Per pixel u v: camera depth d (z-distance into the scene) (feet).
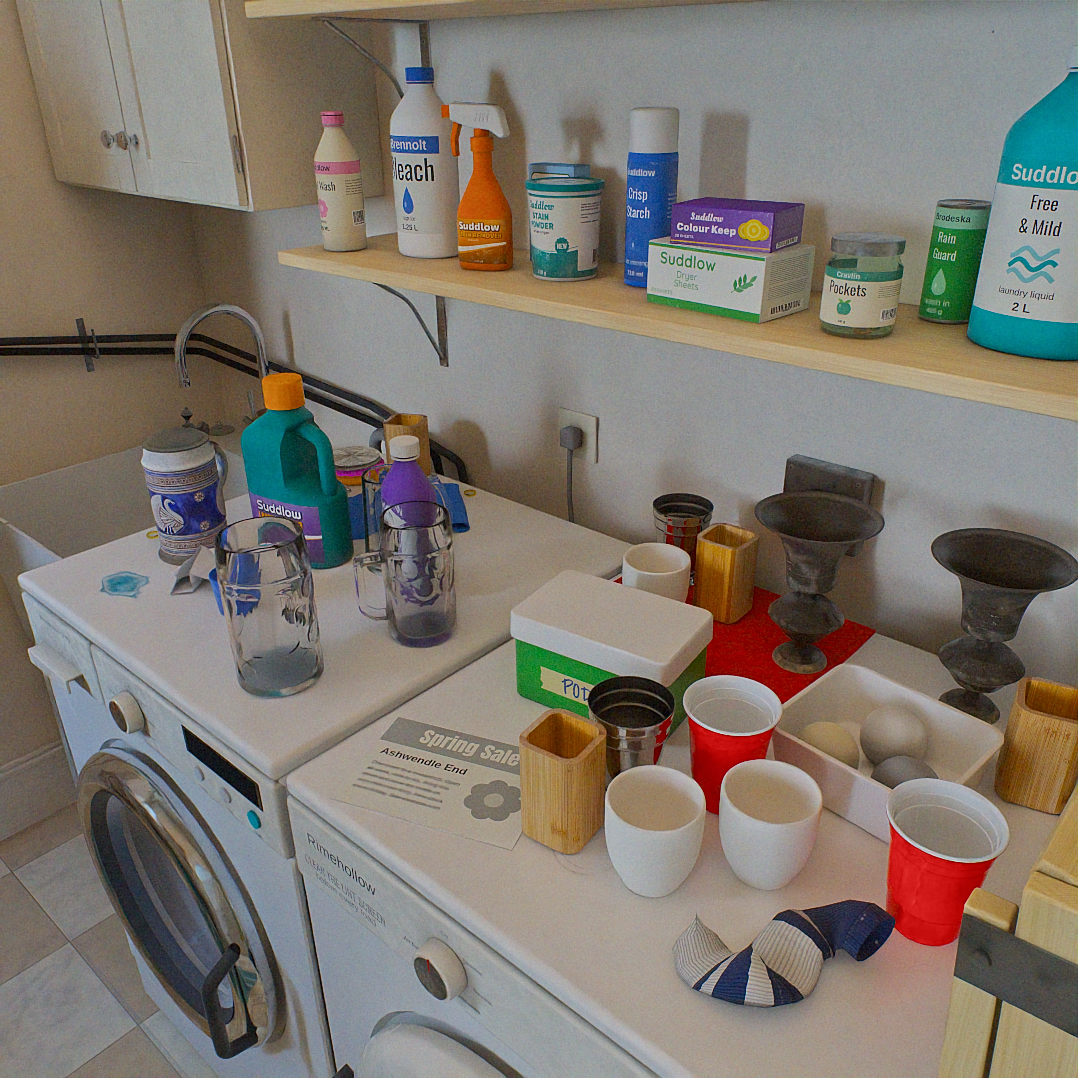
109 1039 5.932
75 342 6.712
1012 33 3.269
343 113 5.300
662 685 3.153
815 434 4.312
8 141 6.144
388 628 4.227
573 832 2.937
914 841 2.503
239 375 7.557
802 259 3.612
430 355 5.914
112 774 4.337
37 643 4.863
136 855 5.216
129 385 7.235
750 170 4.080
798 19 3.729
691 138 4.213
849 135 3.753
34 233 6.421
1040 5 3.188
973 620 3.418
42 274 6.536
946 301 3.476
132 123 5.453
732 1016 2.481
